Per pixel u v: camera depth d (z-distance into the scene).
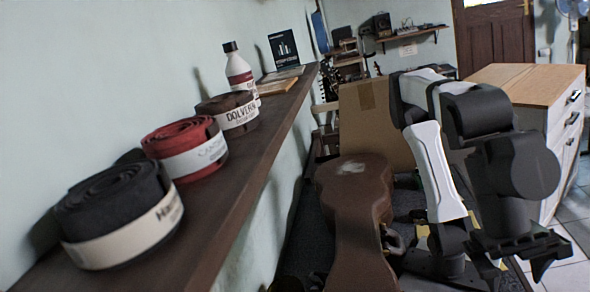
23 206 0.230
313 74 0.758
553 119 1.322
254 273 0.639
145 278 0.181
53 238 0.252
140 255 0.200
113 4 0.371
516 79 1.655
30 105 0.251
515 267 0.588
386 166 0.921
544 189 0.276
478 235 0.380
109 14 0.362
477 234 0.385
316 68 0.829
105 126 0.335
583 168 1.904
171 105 0.464
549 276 1.300
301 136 1.292
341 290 0.547
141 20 0.423
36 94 0.258
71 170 0.283
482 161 0.351
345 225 0.716
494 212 0.347
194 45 0.560
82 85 0.311
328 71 1.994
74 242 0.192
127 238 0.189
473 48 3.384
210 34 0.631
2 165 0.218
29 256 0.226
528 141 0.281
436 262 0.602
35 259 0.231
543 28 3.138
